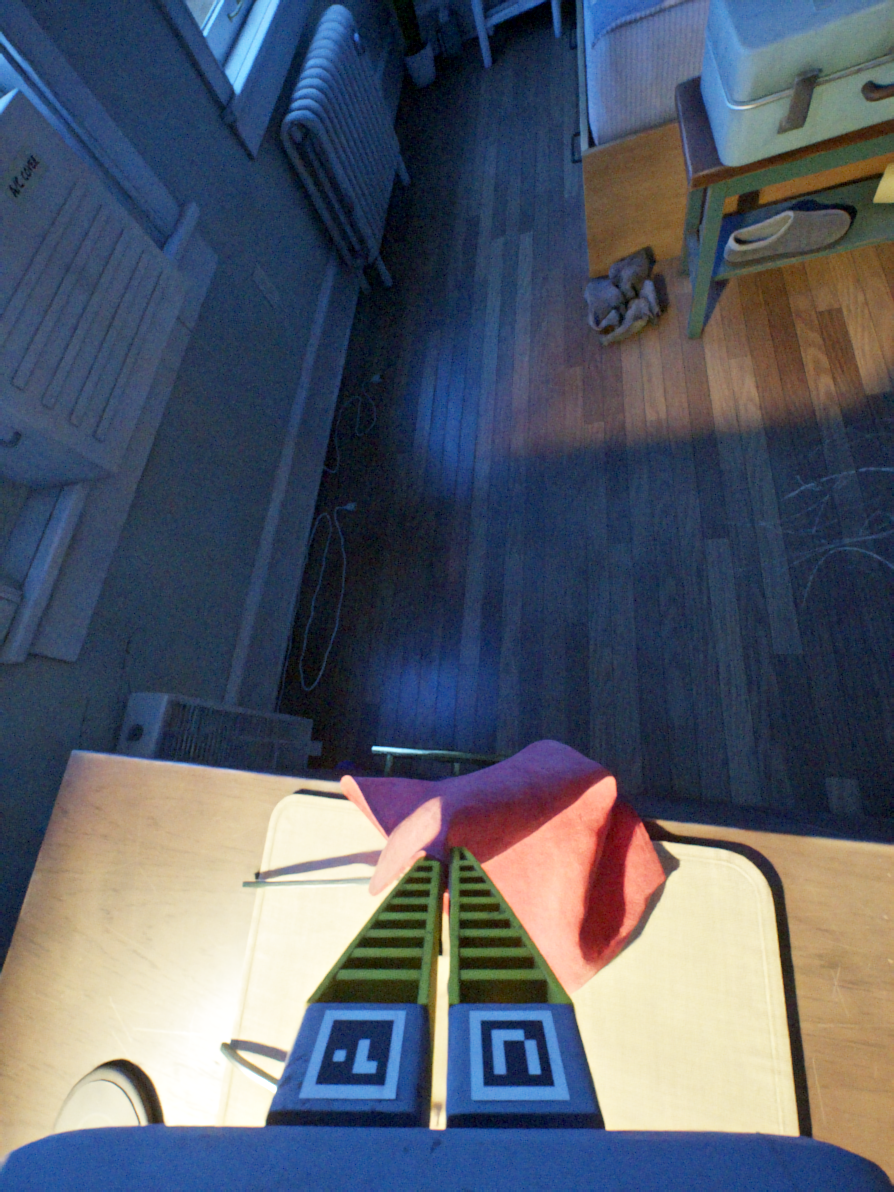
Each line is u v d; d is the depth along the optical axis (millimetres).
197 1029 320
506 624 1257
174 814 387
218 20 1426
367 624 1408
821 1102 211
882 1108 204
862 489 1070
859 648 970
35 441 757
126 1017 341
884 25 729
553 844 275
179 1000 331
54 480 874
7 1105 349
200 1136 73
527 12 2339
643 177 1287
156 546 1085
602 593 1196
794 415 1182
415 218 2042
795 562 1067
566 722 1120
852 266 1265
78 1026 351
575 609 1206
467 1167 68
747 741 983
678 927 248
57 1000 365
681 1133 73
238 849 356
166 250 1104
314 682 1402
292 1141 72
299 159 1538
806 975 228
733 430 1223
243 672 1306
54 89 878
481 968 119
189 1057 315
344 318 1890
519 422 1470
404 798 283
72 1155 71
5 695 802
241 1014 309
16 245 698
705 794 977
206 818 375
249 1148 71
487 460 1462
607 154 1245
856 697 944
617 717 1086
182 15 1164
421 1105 84
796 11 766
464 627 1296
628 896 253
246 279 1387
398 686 1303
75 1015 355
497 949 121
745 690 1016
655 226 1401
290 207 1596
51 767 864
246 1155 70
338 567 1520
